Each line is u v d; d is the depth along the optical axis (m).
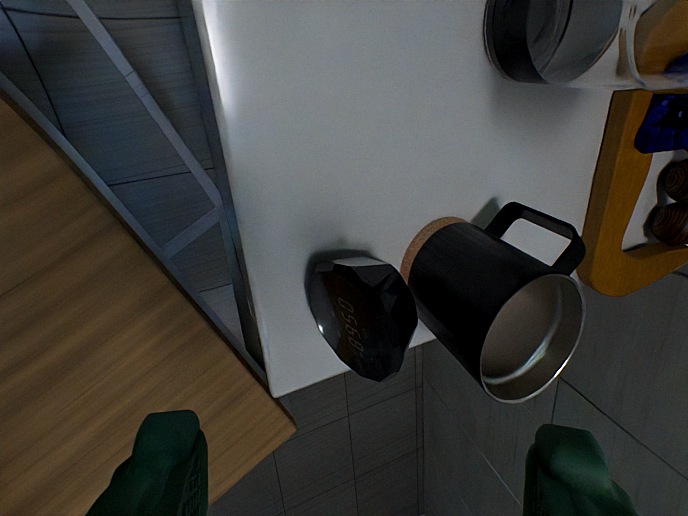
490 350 0.311
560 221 0.278
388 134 0.288
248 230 0.273
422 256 0.307
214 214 0.964
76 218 0.264
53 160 0.250
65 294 0.277
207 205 1.080
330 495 1.649
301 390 1.412
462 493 1.493
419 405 1.670
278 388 0.327
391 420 1.637
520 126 0.329
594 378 0.813
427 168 0.310
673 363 0.668
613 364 0.766
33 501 0.320
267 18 0.236
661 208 0.420
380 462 1.696
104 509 0.093
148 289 0.296
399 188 0.306
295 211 0.281
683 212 0.402
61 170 0.253
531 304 0.304
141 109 0.954
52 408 0.300
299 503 1.596
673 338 0.658
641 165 0.365
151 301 0.300
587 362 0.821
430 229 0.320
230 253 0.725
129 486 0.100
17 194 0.250
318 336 0.325
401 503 1.843
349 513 1.731
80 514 0.338
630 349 0.727
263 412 0.372
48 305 0.276
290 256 0.291
